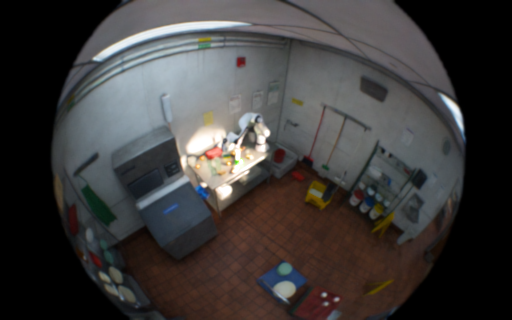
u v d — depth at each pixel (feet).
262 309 4.575
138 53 2.970
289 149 11.956
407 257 5.113
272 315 4.281
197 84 5.595
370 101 6.412
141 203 4.713
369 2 0.267
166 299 3.997
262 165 11.422
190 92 5.565
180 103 5.495
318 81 8.040
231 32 5.127
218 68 5.849
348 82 6.829
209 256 6.552
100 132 3.265
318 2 0.694
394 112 5.590
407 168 5.913
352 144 8.252
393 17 0.233
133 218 5.820
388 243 6.707
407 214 5.394
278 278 5.623
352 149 8.373
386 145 6.640
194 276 5.559
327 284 5.480
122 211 5.144
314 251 7.067
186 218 5.215
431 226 6.098
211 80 5.956
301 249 7.184
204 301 4.570
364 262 6.108
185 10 1.009
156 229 4.491
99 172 3.671
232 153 7.838
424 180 4.769
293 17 1.595
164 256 5.981
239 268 6.266
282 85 9.545
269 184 10.441
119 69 2.737
